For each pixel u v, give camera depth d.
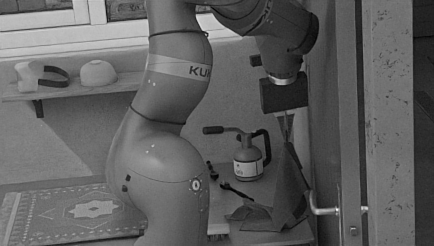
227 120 3.009
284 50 2.182
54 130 2.985
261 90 2.299
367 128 1.380
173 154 1.821
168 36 1.837
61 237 2.553
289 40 2.114
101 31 2.923
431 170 4.896
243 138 2.838
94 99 2.960
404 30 1.294
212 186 2.837
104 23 2.915
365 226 4.318
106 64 2.822
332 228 2.368
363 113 5.872
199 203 1.839
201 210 1.849
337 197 2.061
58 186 2.941
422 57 7.005
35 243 2.530
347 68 1.900
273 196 2.726
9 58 2.927
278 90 2.299
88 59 2.918
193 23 1.875
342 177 1.977
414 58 6.997
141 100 1.864
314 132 2.903
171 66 1.825
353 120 1.935
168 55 1.827
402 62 1.309
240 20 1.974
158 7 1.859
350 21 1.868
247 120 3.013
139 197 1.835
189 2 1.869
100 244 2.513
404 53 1.305
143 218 2.628
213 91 2.975
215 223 2.580
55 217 2.686
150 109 1.856
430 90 6.195
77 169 3.031
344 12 1.863
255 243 2.441
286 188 2.428
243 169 2.839
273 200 2.698
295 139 3.028
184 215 1.827
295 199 2.442
